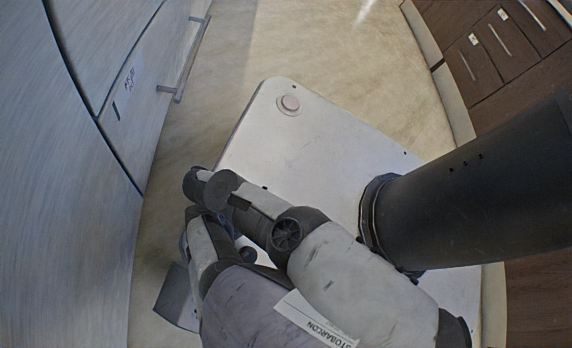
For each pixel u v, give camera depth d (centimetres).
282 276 10.5
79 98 13.1
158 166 55.6
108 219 22.5
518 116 19.1
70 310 13.5
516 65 75.1
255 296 9.3
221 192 14.8
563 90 13.2
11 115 6.7
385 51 118.6
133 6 16.6
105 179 20.7
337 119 43.9
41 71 8.2
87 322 16.4
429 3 127.2
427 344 6.7
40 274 10.0
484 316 80.1
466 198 22.4
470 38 99.3
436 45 130.0
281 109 39.5
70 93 11.8
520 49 71.8
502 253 20.2
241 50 78.8
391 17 145.9
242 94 72.2
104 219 21.4
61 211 12.9
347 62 99.3
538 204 15.1
